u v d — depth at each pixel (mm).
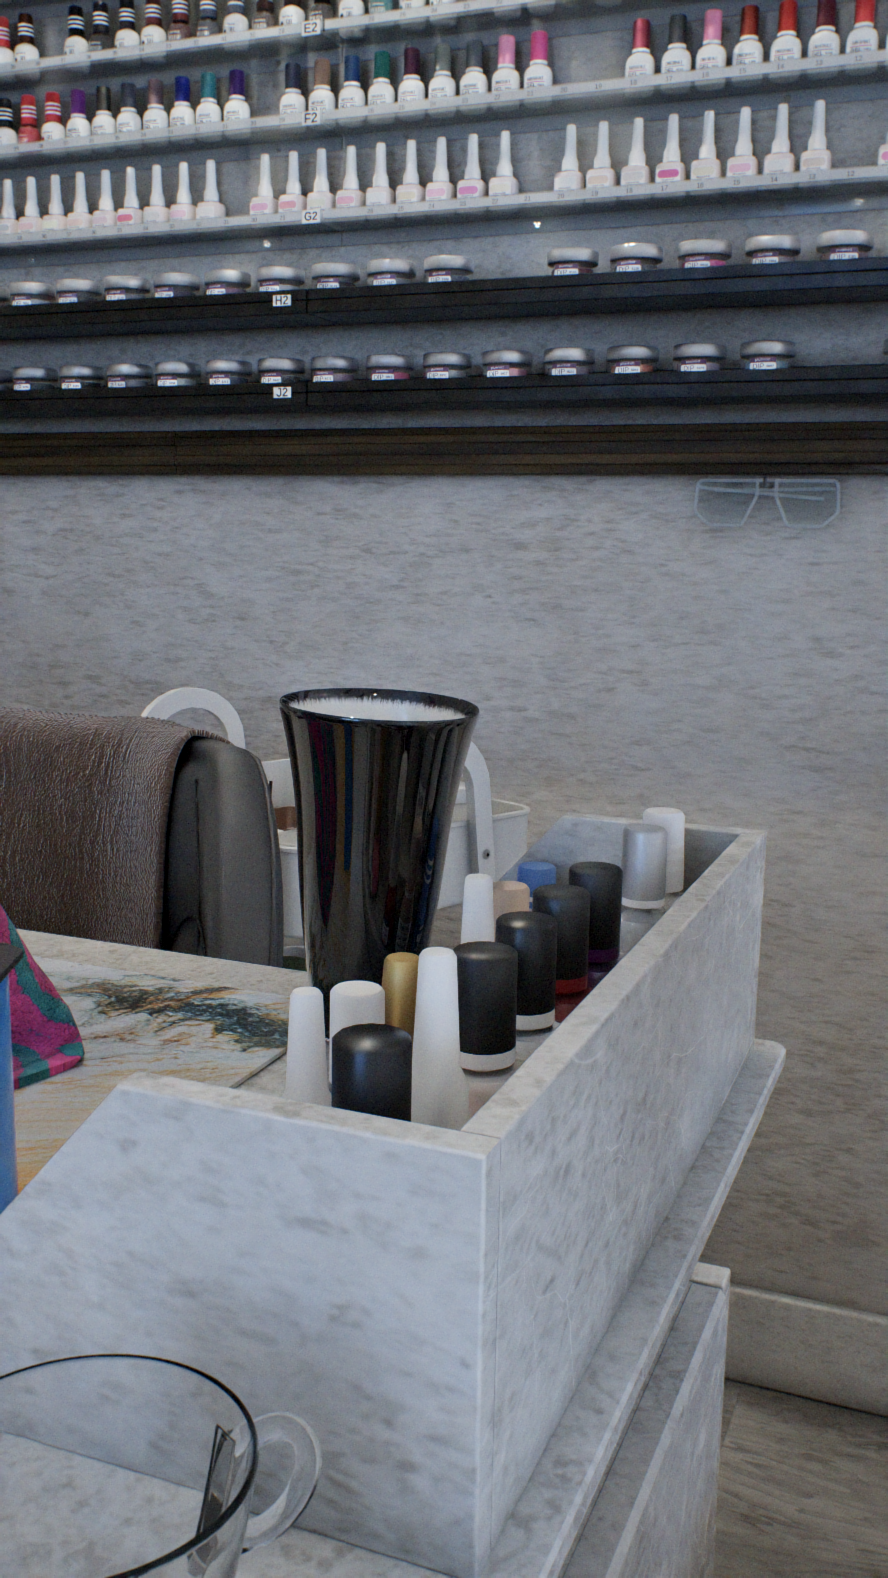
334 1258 301
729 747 1537
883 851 1492
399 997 476
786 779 1519
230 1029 627
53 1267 333
